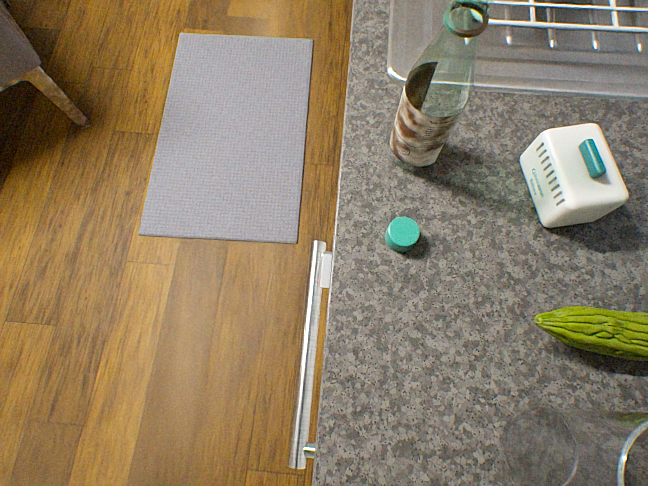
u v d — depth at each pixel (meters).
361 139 0.415
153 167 1.409
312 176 1.402
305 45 1.572
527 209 0.390
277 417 1.162
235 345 1.226
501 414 0.333
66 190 1.391
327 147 1.438
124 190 1.390
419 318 0.358
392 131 0.382
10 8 1.643
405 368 0.345
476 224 0.386
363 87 0.435
